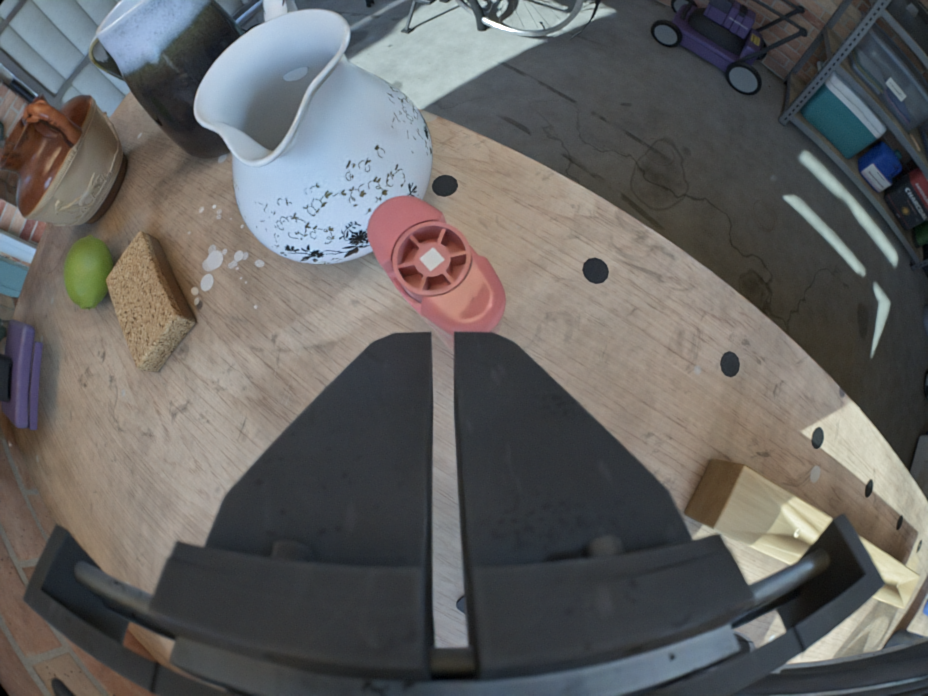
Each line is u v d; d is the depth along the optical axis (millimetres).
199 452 251
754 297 1137
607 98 1264
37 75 521
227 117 142
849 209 1179
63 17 432
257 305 266
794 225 1172
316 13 129
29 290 289
